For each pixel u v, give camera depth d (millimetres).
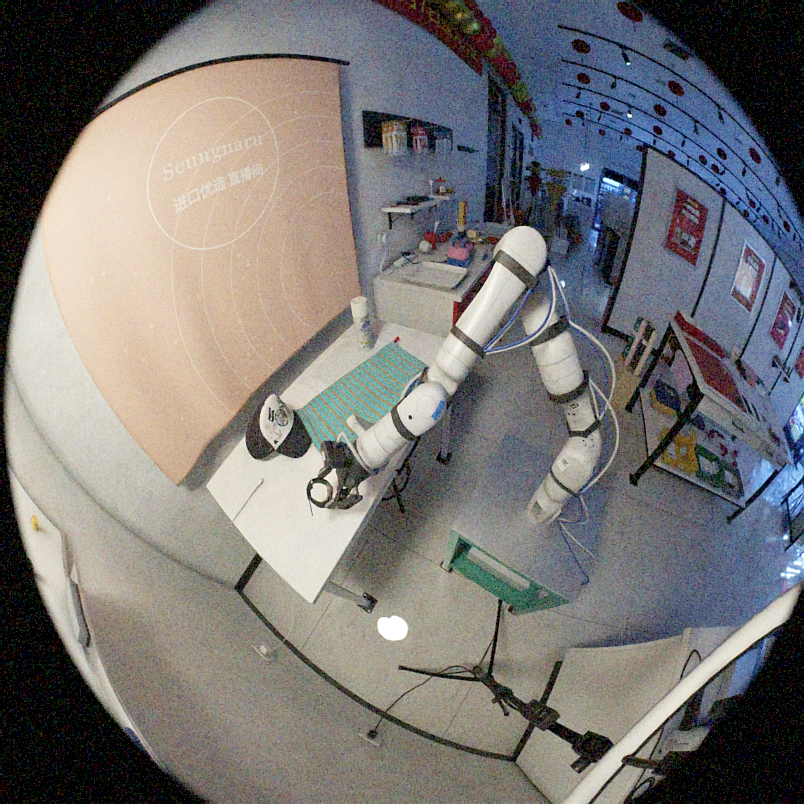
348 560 1222
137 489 487
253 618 851
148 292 394
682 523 1093
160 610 321
